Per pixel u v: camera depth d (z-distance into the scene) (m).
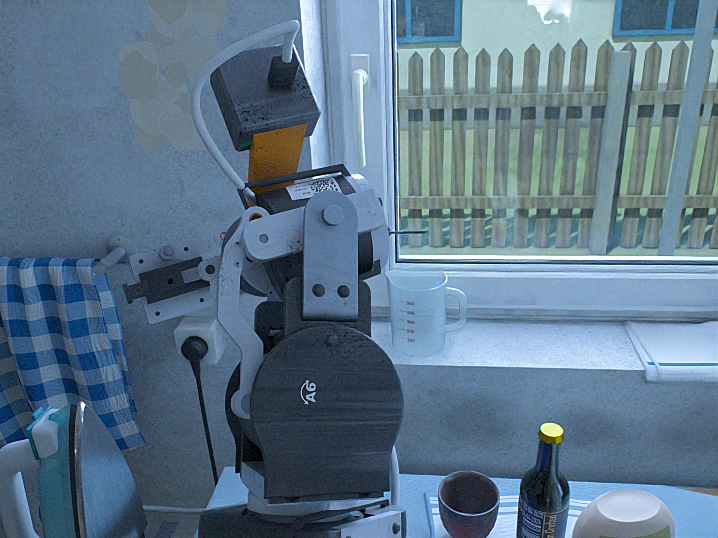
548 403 1.023
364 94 0.976
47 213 0.974
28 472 1.206
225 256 0.273
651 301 1.081
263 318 0.337
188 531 1.228
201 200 0.939
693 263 1.069
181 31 0.841
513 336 1.088
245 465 0.308
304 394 0.256
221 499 0.862
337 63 0.992
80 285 0.930
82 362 0.963
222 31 0.836
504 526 0.801
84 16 0.846
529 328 1.111
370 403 0.264
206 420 1.039
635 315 1.118
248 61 0.302
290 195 0.294
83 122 0.907
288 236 0.274
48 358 0.979
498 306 1.114
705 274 1.060
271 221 0.273
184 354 0.981
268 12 0.820
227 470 0.914
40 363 0.974
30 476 1.210
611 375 0.990
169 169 0.924
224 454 1.138
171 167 0.922
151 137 0.906
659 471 1.056
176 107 0.884
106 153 0.923
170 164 0.920
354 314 0.270
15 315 0.943
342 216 0.273
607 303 1.091
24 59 0.878
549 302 1.101
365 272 0.310
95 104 0.895
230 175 0.295
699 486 1.060
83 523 0.672
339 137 1.040
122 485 0.747
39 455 0.677
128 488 0.761
